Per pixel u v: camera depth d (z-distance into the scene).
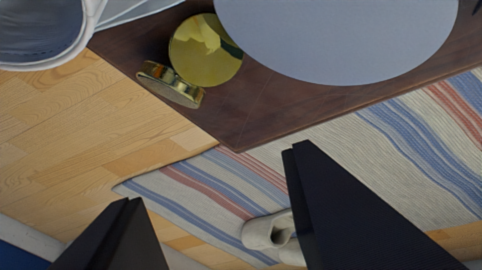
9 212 1.907
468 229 1.626
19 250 1.939
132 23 0.391
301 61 0.351
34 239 1.976
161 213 1.755
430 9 0.309
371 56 0.342
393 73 0.351
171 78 0.380
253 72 0.415
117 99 1.349
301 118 0.451
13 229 1.932
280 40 0.339
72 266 0.072
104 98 1.352
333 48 0.340
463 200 1.493
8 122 1.482
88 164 1.600
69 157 1.582
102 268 0.070
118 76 1.282
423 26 0.319
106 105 1.373
